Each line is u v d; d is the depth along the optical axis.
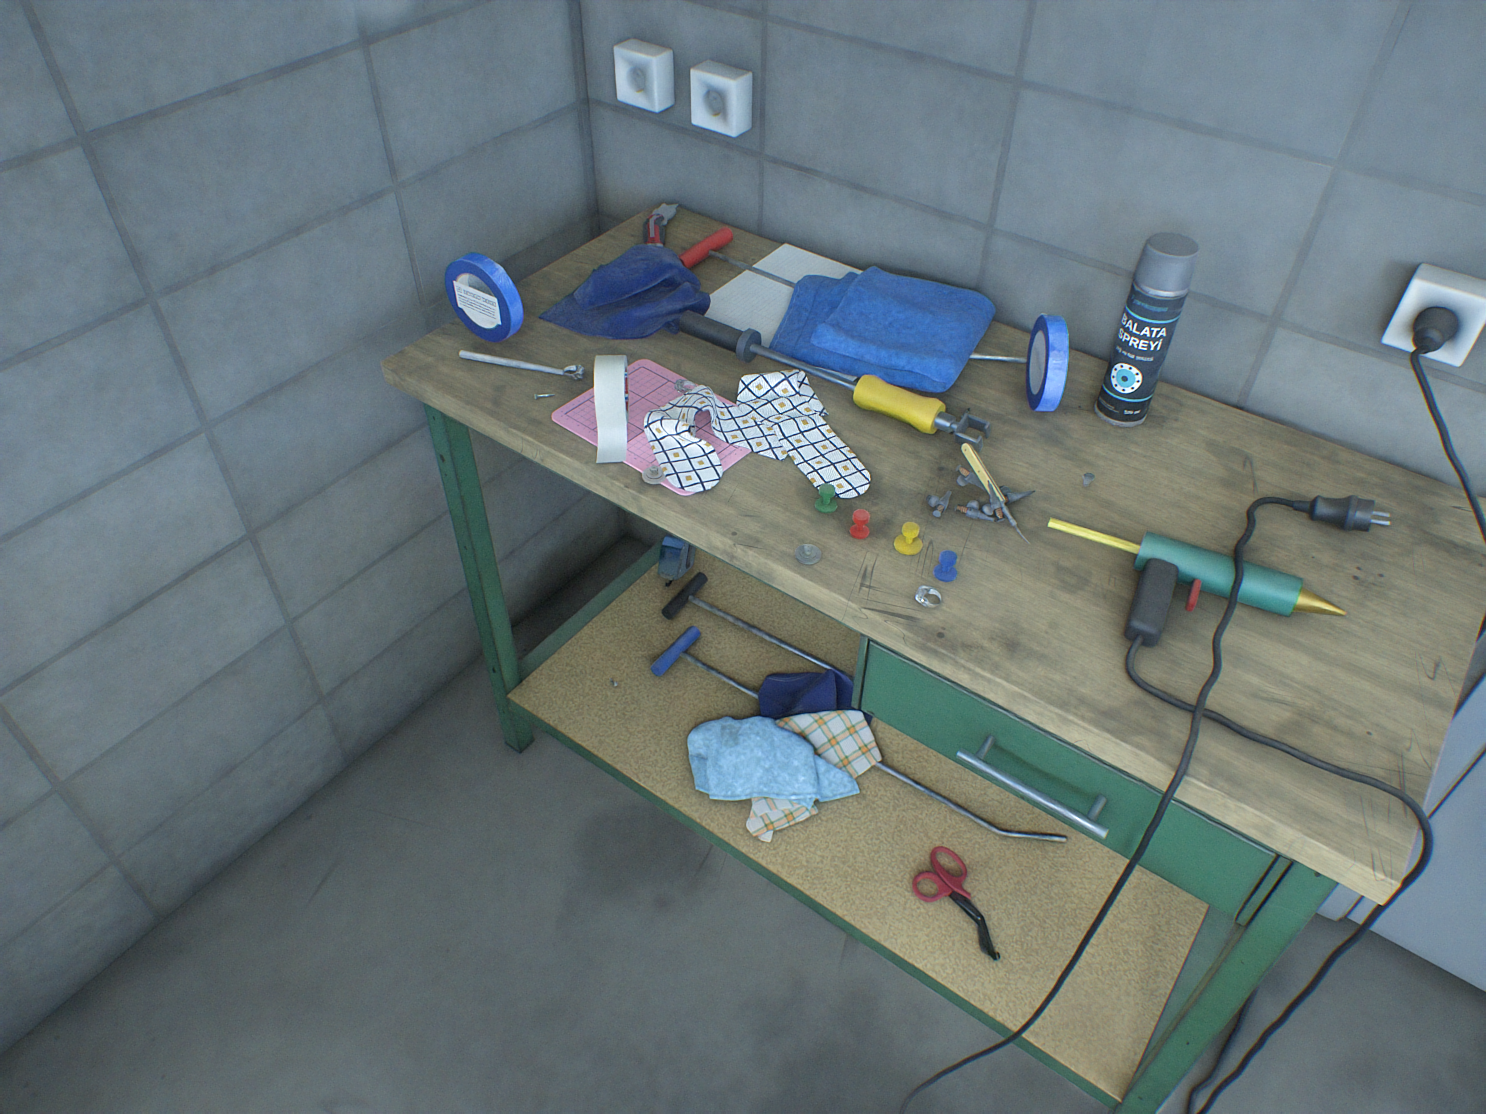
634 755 1.827
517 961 1.747
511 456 2.023
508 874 1.859
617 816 1.945
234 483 1.537
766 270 1.628
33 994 1.631
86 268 1.243
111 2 1.148
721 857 1.888
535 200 1.791
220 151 1.315
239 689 1.711
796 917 1.809
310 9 1.332
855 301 1.488
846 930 1.638
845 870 1.676
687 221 1.739
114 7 1.152
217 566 1.575
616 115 1.771
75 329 1.262
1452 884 1.643
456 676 2.175
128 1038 1.651
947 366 1.380
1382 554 1.194
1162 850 1.101
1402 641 1.101
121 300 1.292
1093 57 1.269
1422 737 1.014
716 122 1.599
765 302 1.561
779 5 1.478
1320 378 1.324
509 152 1.699
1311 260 1.252
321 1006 1.690
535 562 2.235
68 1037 1.651
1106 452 1.319
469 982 1.721
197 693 1.645
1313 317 1.288
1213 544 1.202
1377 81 1.114
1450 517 1.241
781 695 1.909
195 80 1.254
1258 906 1.063
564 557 2.316
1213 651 1.041
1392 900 1.001
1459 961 1.721
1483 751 1.493
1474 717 1.444
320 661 1.836
